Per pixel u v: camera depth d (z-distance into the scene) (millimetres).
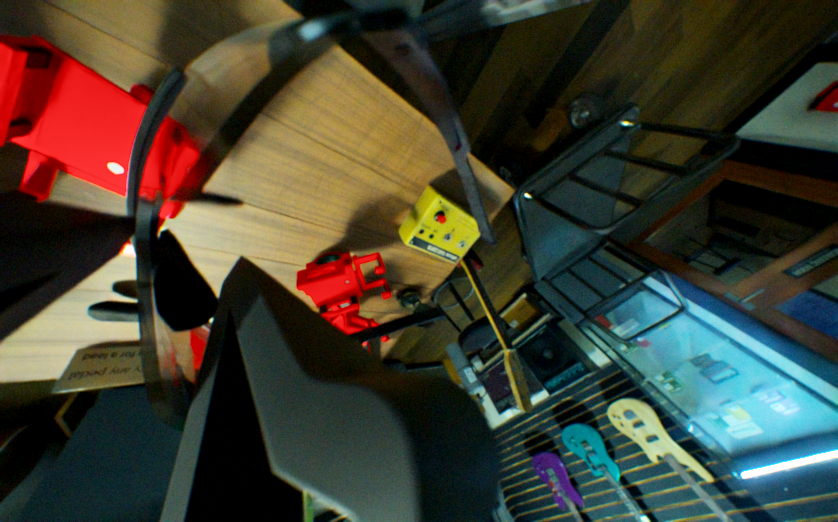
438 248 367
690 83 1311
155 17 159
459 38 791
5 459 1032
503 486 2536
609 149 940
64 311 269
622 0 893
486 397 2957
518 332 2772
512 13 314
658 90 1262
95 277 257
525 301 2396
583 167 976
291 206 281
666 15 995
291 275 352
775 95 1574
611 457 1889
